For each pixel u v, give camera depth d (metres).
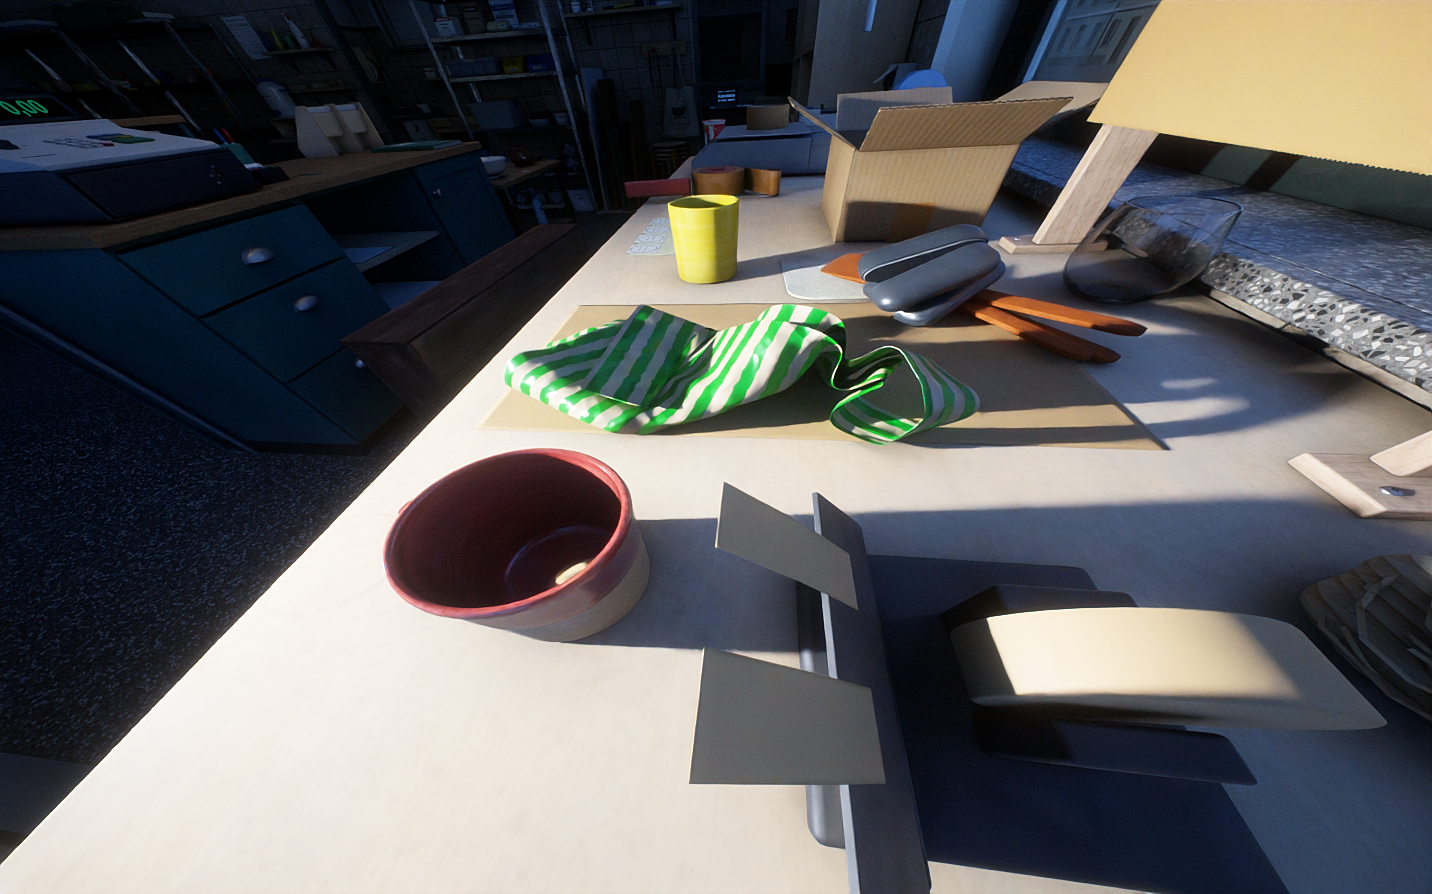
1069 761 0.102
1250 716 0.098
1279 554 0.205
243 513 1.353
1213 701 0.087
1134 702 0.097
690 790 0.149
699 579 0.212
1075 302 0.421
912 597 0.180
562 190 2.814
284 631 0.203
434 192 1.694
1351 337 0.296
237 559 1.216
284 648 0.196
